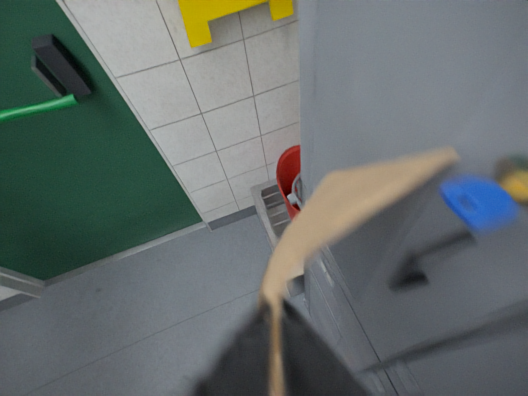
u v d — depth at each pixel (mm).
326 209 222
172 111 1012
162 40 837
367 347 524
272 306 147
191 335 1417
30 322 1564
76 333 1501
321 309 897
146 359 1392
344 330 668
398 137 212
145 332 1454
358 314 498
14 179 1125
